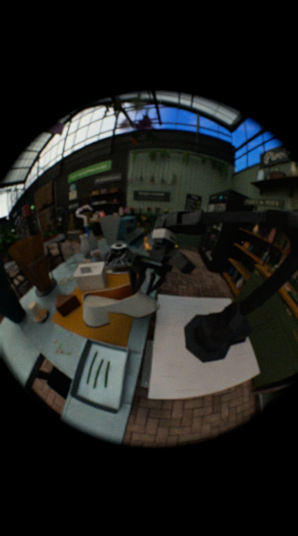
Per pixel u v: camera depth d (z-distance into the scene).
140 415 0.316
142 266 0.234
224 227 1.781
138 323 0.346
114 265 0.568
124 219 0.982
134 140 0.554
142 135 1.536
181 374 0.209
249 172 1.138
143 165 2.177
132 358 0.237
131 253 0.223
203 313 0.415
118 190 2.694
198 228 0.212
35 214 3.174
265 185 0.810
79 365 0.161
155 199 2.751
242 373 0.167
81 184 2.518
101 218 3.023
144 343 0.284
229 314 0.232
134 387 0.162
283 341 0.331
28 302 0.271
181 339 0.315
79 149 1.615
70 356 0.186
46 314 0.262
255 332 0.748
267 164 0.540
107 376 0.173
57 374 0.233
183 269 0.196
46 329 0.221
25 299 0.274
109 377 0.172
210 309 0.434
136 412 0.340
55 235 1.777
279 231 0.829
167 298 0.484
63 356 0.175
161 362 0.244
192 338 0.310
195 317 0.388
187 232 0.246
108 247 0.923
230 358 0.230
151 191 2.621
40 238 0.285
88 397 0.100
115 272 0.580
